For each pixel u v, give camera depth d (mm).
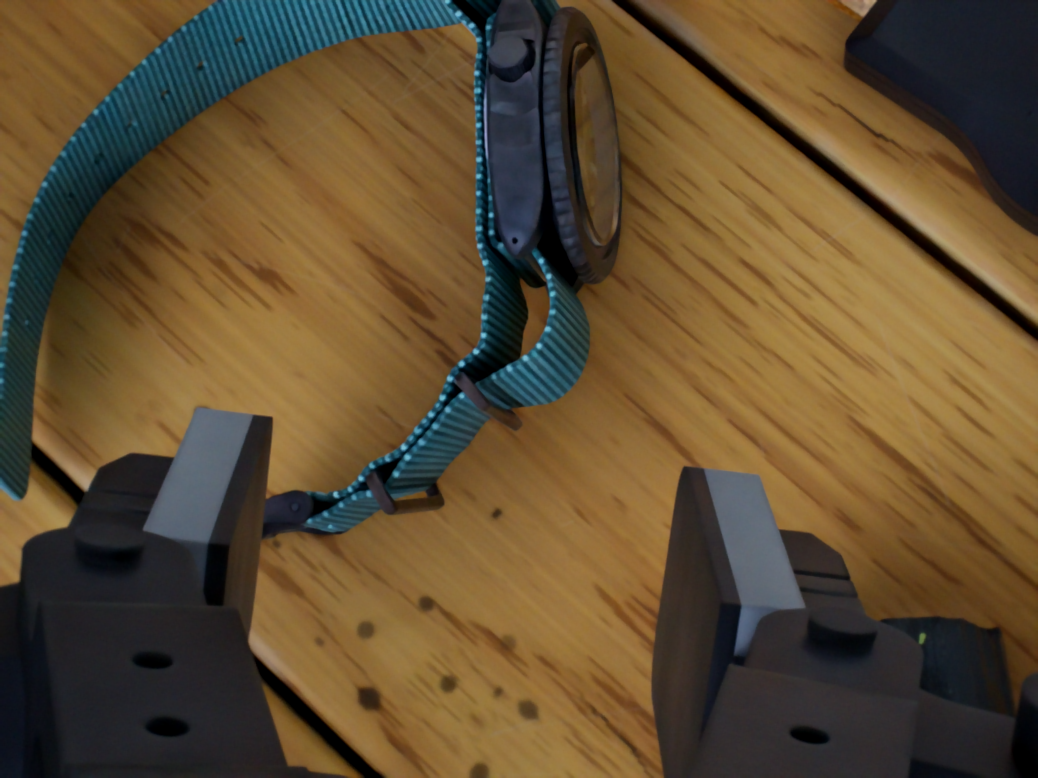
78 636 139
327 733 467
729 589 179
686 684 189
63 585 159
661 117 385
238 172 388
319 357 376
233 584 183
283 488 369
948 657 331
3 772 161
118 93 371
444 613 361
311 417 373
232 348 378
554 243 353
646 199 380
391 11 387
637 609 359
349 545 366
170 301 381
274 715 358
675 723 193
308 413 373
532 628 359
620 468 366
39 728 137
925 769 162
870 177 379
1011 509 359
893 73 373
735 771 132
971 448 362
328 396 374
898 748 138
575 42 357
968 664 332
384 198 384
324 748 356
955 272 380
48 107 395
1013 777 161
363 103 390
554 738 353
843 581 196
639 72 388
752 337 371
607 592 360
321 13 386
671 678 200
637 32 390
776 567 185
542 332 374
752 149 382
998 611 354
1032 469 361
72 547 166
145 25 398
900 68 372
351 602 363
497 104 344
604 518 364
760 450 365
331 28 389
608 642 357
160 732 129
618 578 360
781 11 389
